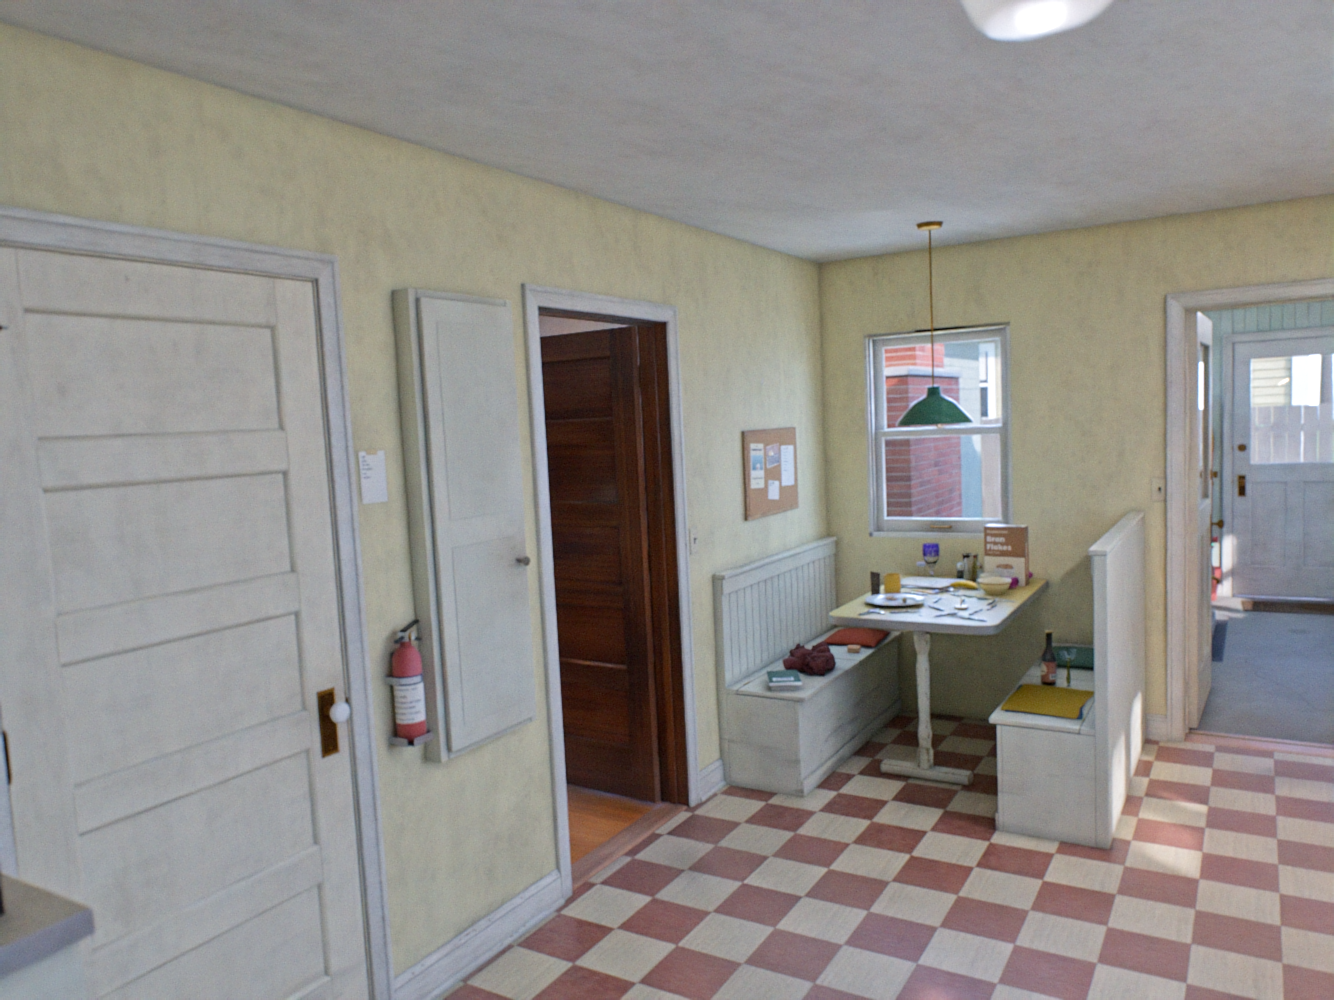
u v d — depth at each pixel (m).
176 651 2.192
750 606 4.535
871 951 2.968
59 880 1.968
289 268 2.408
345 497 2.559
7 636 1.883
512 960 3.016
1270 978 2.733
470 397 2.858
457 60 2.169
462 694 2.836
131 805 2.093
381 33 2.003
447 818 2.909
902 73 2.394
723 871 3.540
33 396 1.933
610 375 4.096
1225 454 7.822
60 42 1.959
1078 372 4.712
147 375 2.131
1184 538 4.593
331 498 2.538
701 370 4.221
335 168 2.543
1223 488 7.848
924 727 4.302
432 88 2.338
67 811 1.980
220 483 2.283
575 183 3.321
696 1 1.924
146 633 2.120
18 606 1.900
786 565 4.860
